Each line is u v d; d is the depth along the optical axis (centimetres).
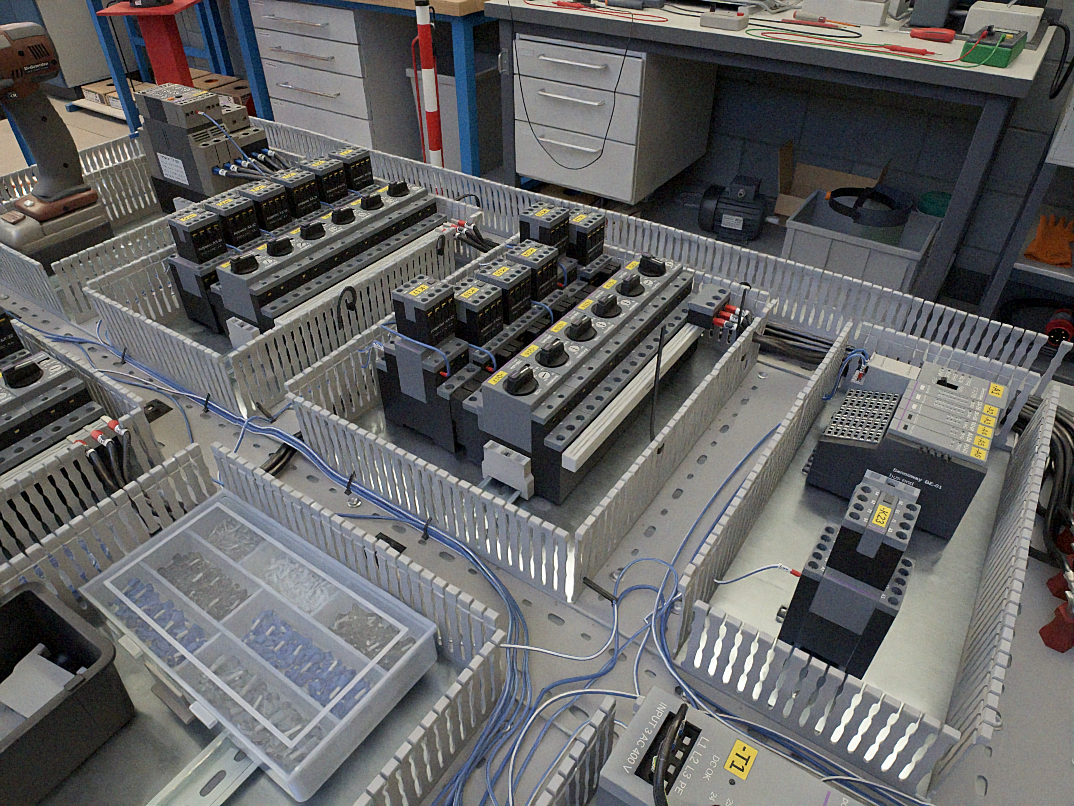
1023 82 154.1
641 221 83.3
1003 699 45.8
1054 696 45.9
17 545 56.3
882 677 47.4
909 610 51.4
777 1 201.8
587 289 73.6
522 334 66.3
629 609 51.4
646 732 31.6
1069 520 52.0
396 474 55.6
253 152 98.1
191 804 41.2
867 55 168.5
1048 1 197.7
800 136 256.0
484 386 56.7
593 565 52.5
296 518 51.1
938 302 253.2
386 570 47.2
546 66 221.8
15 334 62.5
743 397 70.3
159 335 68.1
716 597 52.4
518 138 242.2
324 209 86.1
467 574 53.9
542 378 57.3
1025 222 178.0
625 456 64.1
